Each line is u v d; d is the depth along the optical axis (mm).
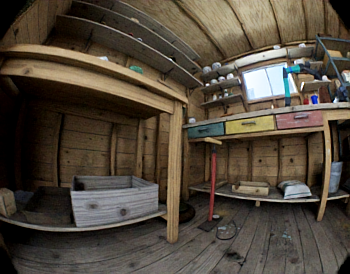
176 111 632
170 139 639
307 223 354
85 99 547
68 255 218
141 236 590
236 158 1509
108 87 384
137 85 481
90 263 251
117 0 514
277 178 1059
